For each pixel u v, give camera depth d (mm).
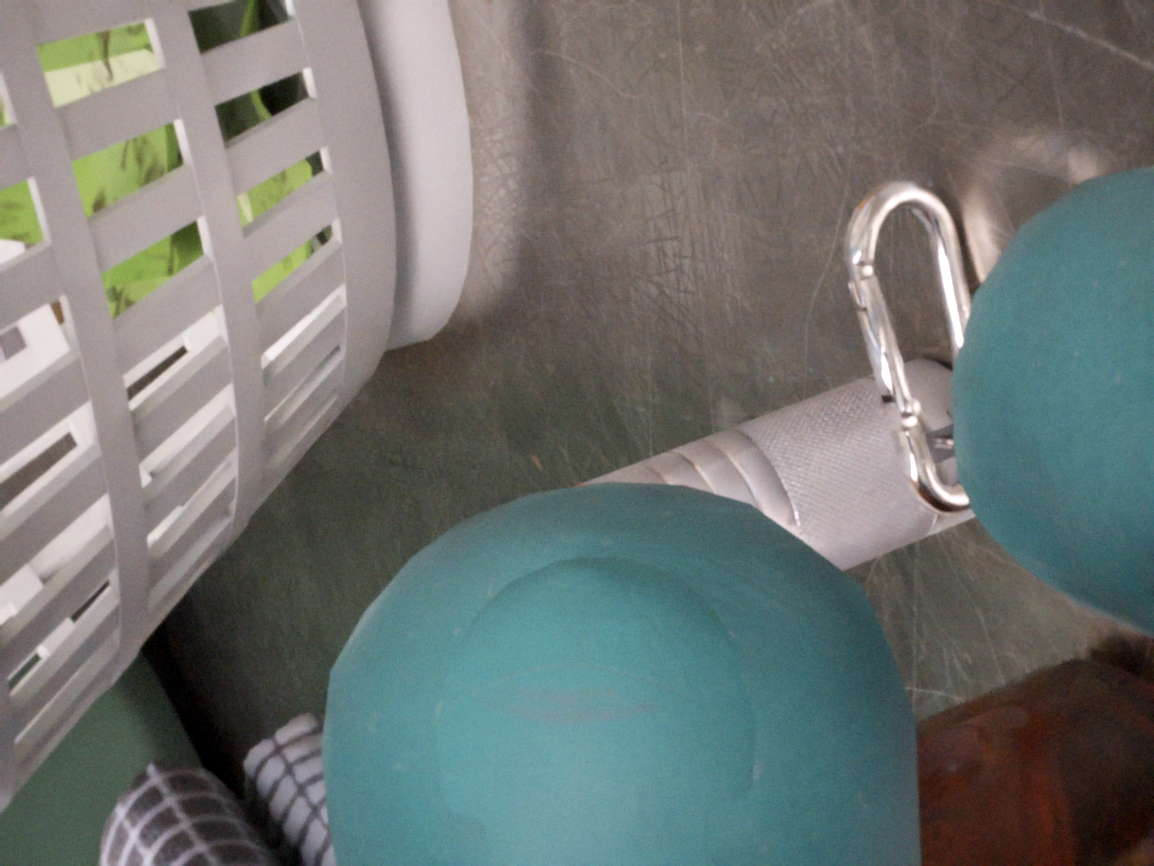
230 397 368
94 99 329
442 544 88
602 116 346
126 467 347
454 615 83
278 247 363
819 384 314
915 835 89
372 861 83
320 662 588
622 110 339
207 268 350
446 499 463
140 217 337
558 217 371
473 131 390
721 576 83
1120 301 101
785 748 80
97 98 330
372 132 377
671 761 79
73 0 328
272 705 648
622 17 330
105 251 332
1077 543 104
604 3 333
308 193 367
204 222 349
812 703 81
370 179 379
